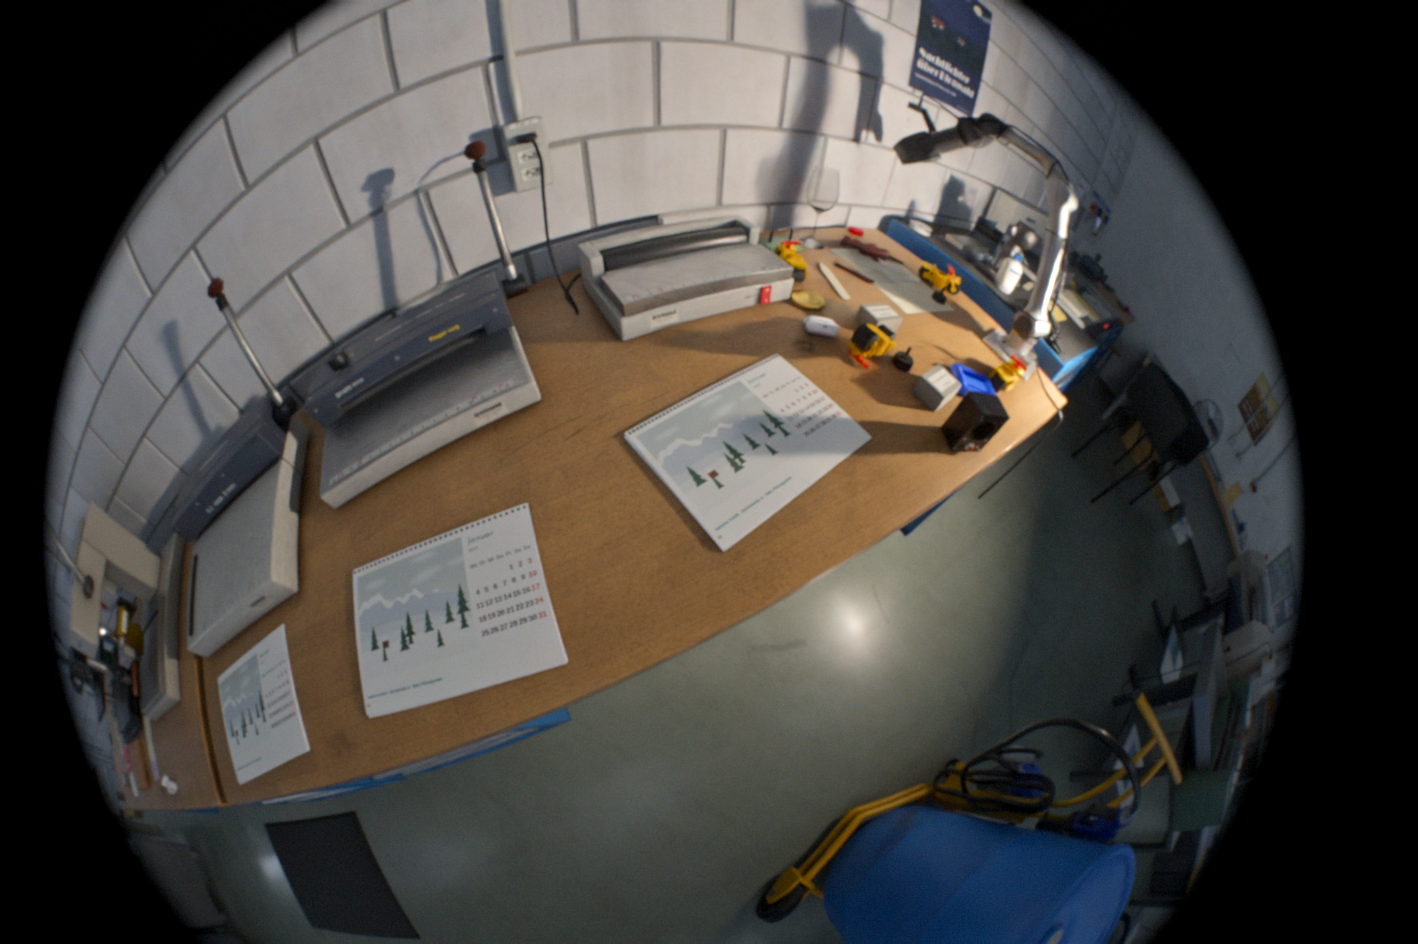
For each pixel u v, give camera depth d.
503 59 0.265
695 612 0.436
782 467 0.509
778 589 0.446
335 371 0.469
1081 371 1.598
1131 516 1.448
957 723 1.087
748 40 0.334
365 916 0.678
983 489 1.494
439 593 0.437
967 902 0.339
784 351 0.613
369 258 0.481
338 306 0.516
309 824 0.829
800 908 0.845
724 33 0.313
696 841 0.975
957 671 1.169
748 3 0.231
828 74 0.424
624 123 0.486
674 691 1.182
